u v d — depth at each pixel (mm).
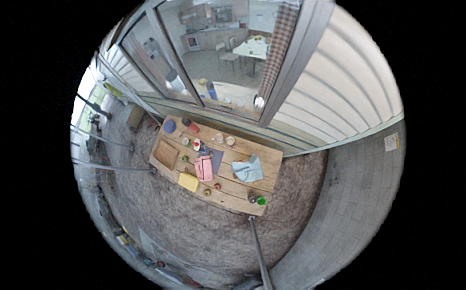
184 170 875
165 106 1074
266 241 1160
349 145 1009
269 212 1362
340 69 128
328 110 311
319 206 1205
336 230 460
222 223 1315
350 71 100
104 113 1521
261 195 809
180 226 1242
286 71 244
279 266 705
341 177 1001
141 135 1777
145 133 1787
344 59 87
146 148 1685
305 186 1455
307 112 404
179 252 945
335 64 128
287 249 1017
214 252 1063
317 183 1449
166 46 206
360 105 154
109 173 1376
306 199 1379
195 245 1103
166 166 862
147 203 1322
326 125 403
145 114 1943
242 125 876
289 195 1431
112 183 1282
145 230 1014
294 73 241
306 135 605
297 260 561
